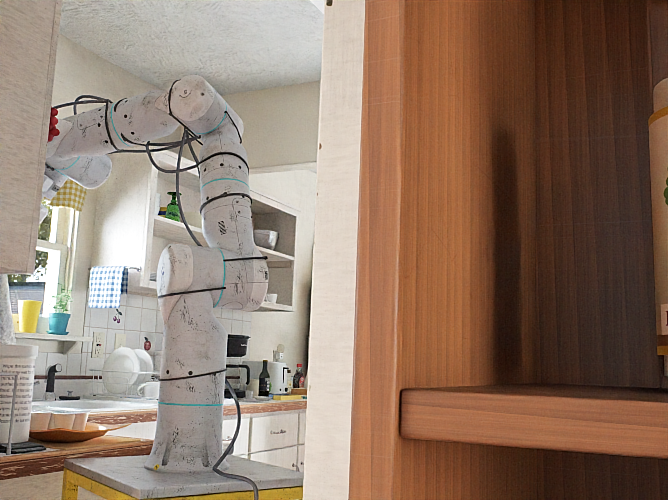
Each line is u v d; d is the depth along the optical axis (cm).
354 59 64.0
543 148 54.2
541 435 24.6
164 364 137.4
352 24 64.7
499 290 42.3
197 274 137.7
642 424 23.3
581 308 51.3
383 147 28.4
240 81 356.9
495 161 42.4
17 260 139.5
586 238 51.9
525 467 47.4
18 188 140.2
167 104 154.7
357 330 27.7
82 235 319.1
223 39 310.7
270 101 362.6
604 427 23.8
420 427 26.4
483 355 38.5
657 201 35.7
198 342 136.1
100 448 154.4
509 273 44.9
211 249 142.8
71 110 315.6
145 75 353.6
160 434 135.0
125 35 309.9
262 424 333.4
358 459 26.9
